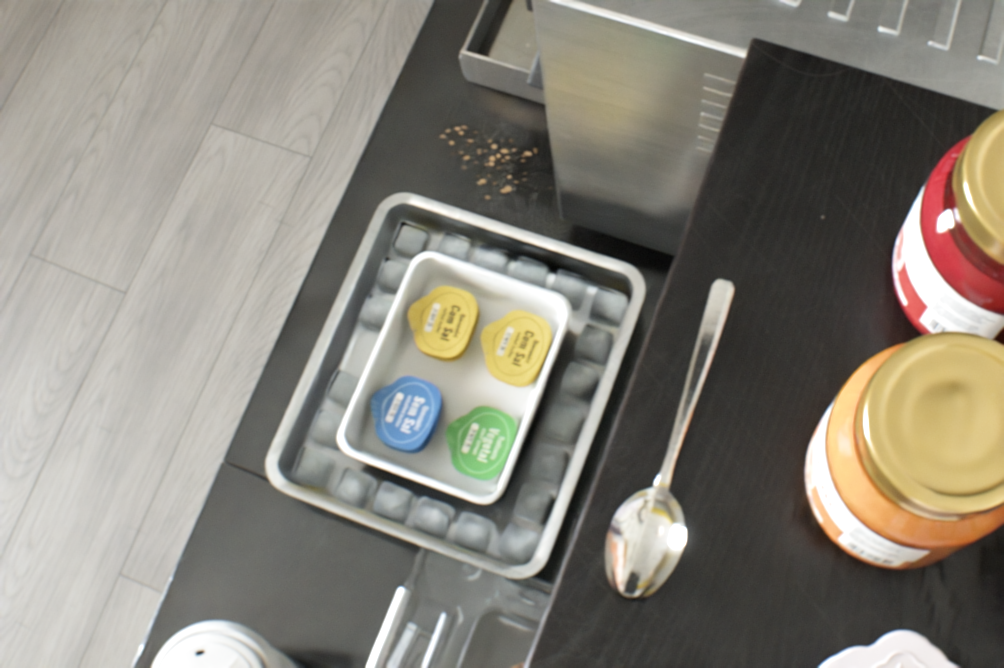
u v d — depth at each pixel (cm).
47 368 202.7
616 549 48.6
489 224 109.6
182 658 83.4
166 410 199.2
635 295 106.4
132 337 204.7
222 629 85.0
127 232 212.8
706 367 51.6
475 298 109.9
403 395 103.6
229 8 231.2
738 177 55.8
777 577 48.4
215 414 198.8
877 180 55.5
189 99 223.4
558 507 99.0
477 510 103.8
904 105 57.0
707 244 54.5
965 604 47.5
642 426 51.2
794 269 53.9
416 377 104.1
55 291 208.5
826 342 52.4
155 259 210.5
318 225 212.3
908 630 47.2
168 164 218.1
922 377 41.2
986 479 39.7
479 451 102.8
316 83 223.8
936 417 40.6
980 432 40.3
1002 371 41.2
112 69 226.6
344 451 100.6
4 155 219.9
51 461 195.9
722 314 52.9
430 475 103.2
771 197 55.3
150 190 216.0
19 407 199.9
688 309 53.3
